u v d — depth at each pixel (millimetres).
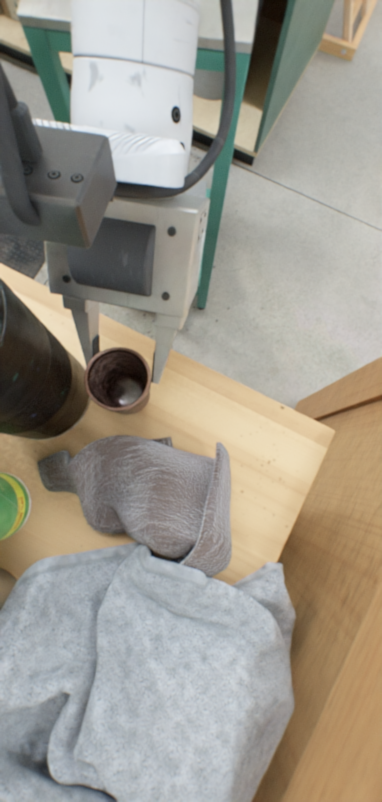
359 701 348
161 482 326
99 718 268
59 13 512
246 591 340
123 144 181
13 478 366
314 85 1562
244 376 1336
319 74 1572
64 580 332
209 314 1376
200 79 1331
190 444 385
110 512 352
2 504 314
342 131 1524
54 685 268
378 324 1378
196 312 1377
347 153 1506
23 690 261
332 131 1523
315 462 384
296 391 1329
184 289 262
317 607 522
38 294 412
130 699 289
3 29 1447
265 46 1449
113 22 185
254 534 371
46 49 552
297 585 613
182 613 311
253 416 391
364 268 1417
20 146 139
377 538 476
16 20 1450
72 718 277
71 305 299
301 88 1558
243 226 1442
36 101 1530
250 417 391
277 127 1523
